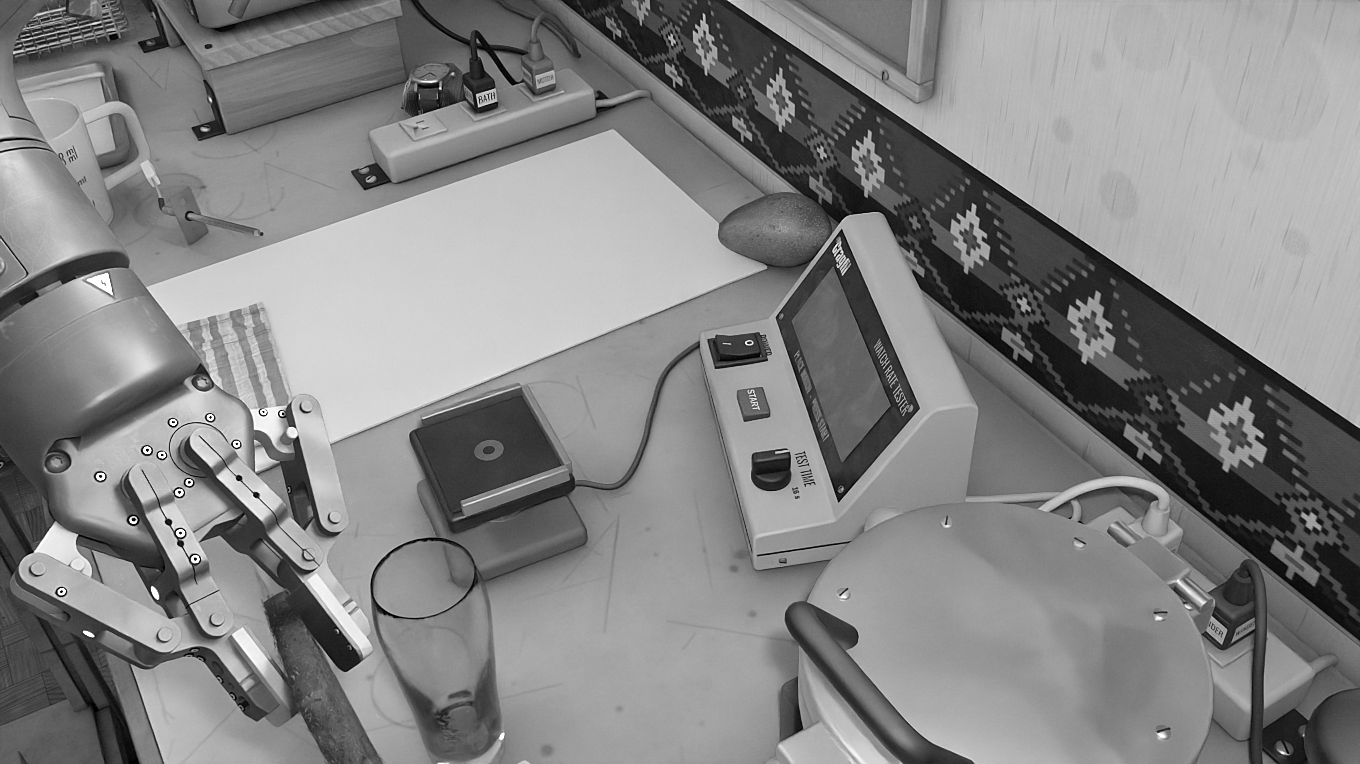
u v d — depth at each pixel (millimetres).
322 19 1205
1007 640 519
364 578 816
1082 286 815
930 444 751
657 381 944
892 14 865
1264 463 736
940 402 737
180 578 471
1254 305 700
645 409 922
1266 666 703
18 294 468
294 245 1087
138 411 490
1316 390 684
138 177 1181
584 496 862
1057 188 802
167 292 1045
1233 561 788
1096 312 813
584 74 1292
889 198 966
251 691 476
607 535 835
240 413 515
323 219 1118
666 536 832
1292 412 704
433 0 1431
